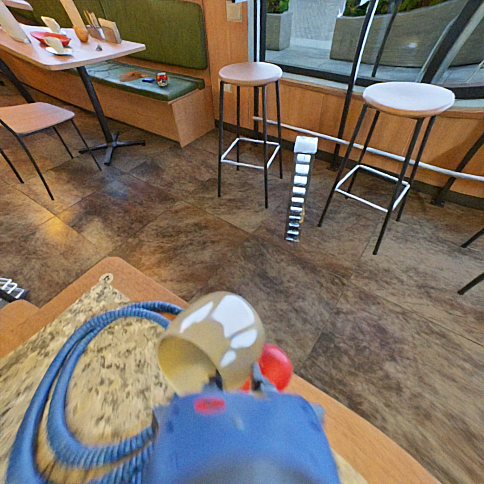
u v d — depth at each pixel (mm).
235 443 133
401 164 1865
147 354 436
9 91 3387
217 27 2042
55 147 2499
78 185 2067
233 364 249
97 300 507
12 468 351
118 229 1722
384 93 1192
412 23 3591
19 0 2454
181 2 2071
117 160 2298
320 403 383
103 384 406
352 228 1674
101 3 2547
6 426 387
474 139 1570
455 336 1200
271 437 139
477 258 1491
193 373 312
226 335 257
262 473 83
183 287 1413
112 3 2460
